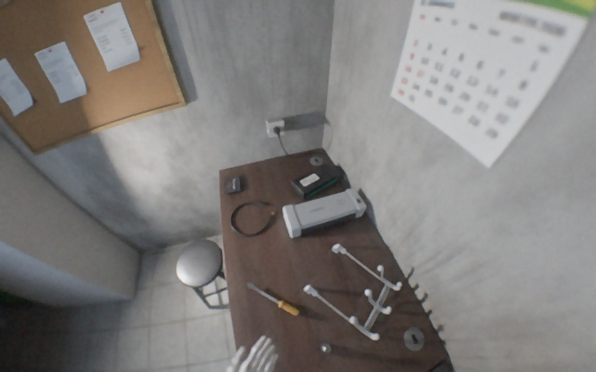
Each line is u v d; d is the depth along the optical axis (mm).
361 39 548
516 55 185
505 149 250
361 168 786
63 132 566
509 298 257
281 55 716
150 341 939
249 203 864
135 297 1132
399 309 538
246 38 628
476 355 321
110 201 929
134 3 406
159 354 892
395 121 524
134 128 714
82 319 942
